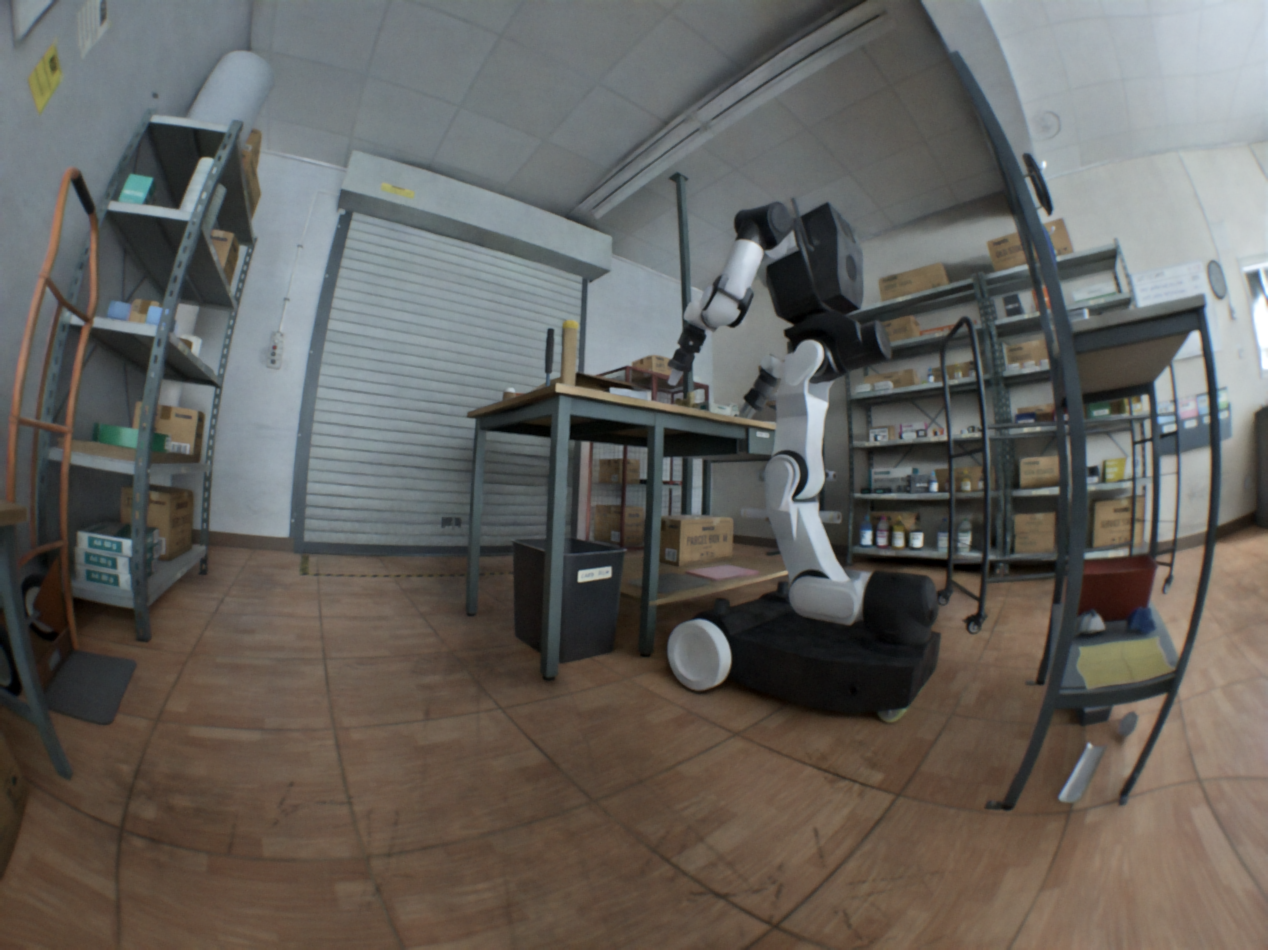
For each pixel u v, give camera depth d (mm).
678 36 1755
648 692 1059
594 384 1829
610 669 1217
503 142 2638
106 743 355
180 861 213
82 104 517
